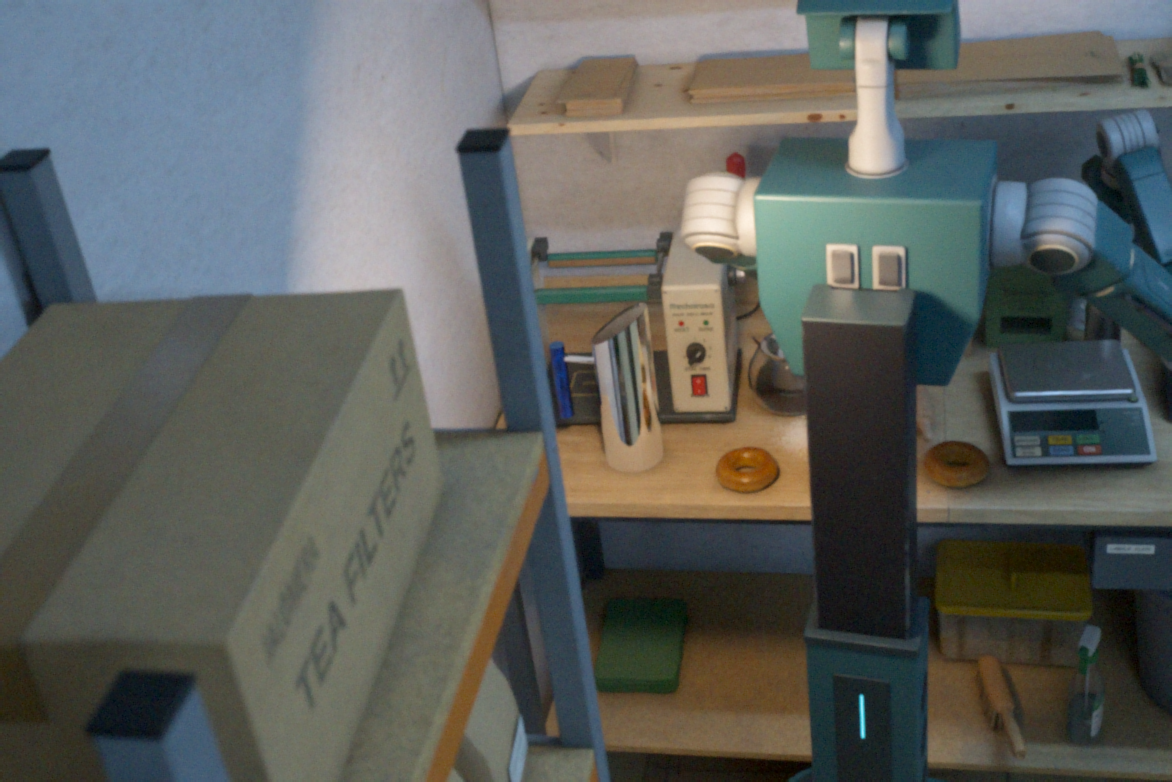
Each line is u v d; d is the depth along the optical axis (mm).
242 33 1734
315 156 1944
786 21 2652
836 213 1847
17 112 1296
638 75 2700
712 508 2393
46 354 1096
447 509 1191
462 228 2578
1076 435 2344
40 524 902
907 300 1824
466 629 1061
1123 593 3084
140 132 1503
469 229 2619
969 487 2342
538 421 1270
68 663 811
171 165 1565
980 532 3155
